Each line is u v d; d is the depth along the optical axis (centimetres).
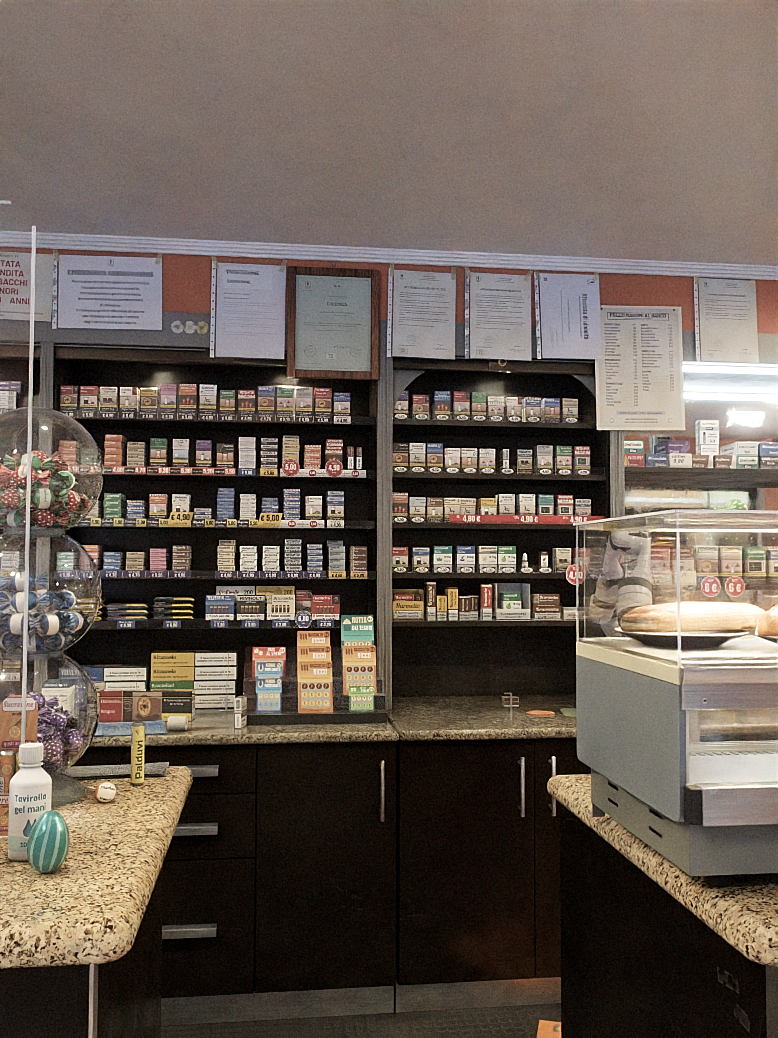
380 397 309.5
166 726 272.5
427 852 267.2
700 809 91.8
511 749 271.6
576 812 135.7
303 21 179.9
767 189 259.5
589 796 135.5
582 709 122.9
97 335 299.2
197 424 316.5
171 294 302.7
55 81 202.6
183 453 306.6
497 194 263.6
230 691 307.5
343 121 220.4
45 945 85.6
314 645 295.9
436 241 302.1
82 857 106.4
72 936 86.2
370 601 326.5
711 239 299.4
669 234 295.0
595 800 122.3
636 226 288.2
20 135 228.2
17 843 104.5
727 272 325.1
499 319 314.6
